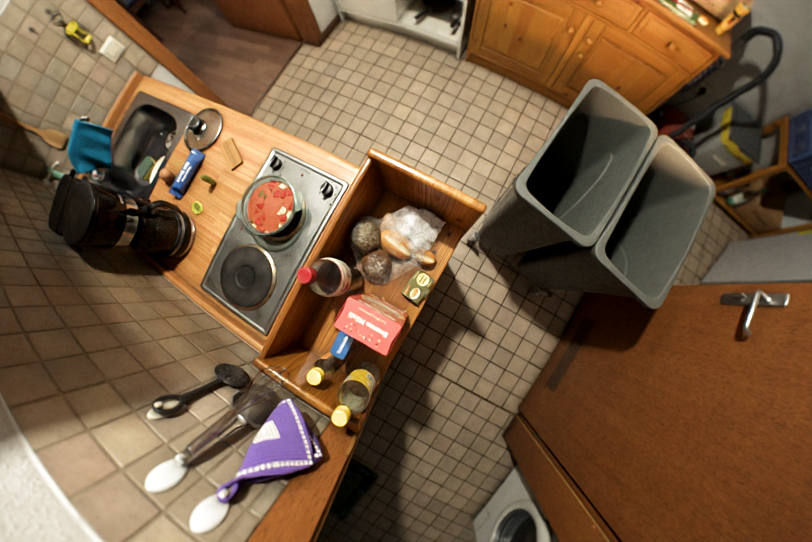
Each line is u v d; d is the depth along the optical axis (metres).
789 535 0.176
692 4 0.650
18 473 0.135
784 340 0.380
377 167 0.637
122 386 0.331
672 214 0.750
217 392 0.463
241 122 0.783
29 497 0.127
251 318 0.736
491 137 1.563
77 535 0.136
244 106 1.748
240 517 0.271
